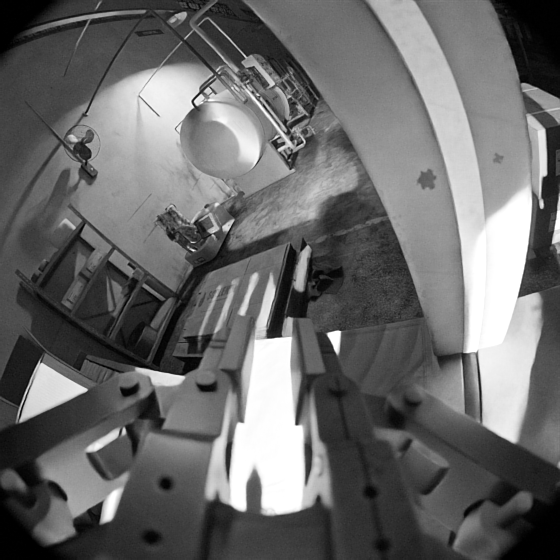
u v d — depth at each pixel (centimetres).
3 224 121.5
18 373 57.4
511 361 15.5
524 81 112.3
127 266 231.9
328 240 161.1
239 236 254.8
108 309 205.3
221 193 374.9
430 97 5.6
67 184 181.5
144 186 263.6
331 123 331.5
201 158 246.3
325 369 6.9
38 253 152.6
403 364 23.4
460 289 12.9
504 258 10.0
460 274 11.9
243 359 6.6
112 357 196.5
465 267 11.1
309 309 134.7
